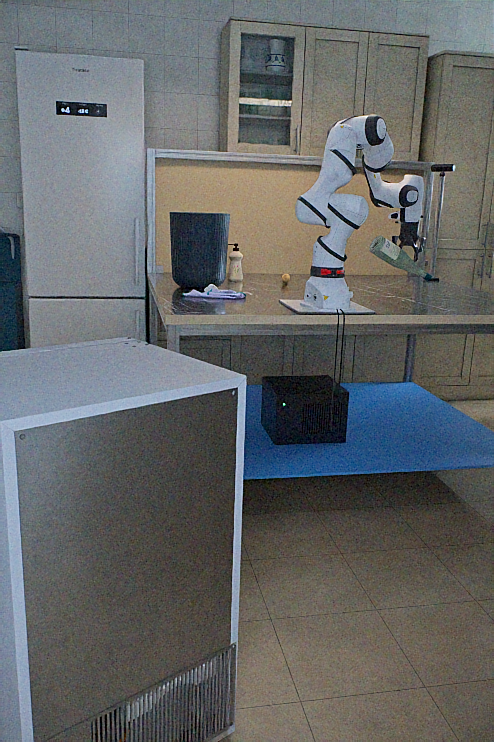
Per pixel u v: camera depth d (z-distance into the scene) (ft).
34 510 3.378
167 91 12.451
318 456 8.341
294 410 8.602
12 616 3.445
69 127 10.346
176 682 4.366
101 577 3.748
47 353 4.568
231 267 9.897
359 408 10.399
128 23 12.027
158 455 3.827
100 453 3.564
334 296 7.195
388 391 11.425
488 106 12.242
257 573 7.023
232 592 4.502
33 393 3.624
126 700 4.070
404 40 11.982
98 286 11.063
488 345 13.538
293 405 8.580
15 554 3.361
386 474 9.759
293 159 10.743
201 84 12.533
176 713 4.448
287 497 8.877
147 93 12.393
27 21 11.713
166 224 10.720
